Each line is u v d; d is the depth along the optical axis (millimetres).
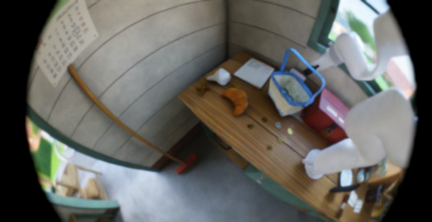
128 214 649
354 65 128
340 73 321
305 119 398
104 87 302
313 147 343
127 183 916
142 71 436
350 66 144
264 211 791
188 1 364
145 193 887
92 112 282
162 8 309
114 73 318
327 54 246
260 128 410
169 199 886
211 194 944
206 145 1255
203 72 797
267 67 596
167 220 726
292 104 325
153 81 521
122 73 352
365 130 75
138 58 381
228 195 934
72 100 165
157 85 556
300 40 402
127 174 988
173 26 413
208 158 1170
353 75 146
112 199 706
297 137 376
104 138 385
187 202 884
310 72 352
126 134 523
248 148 371
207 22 535
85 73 192
